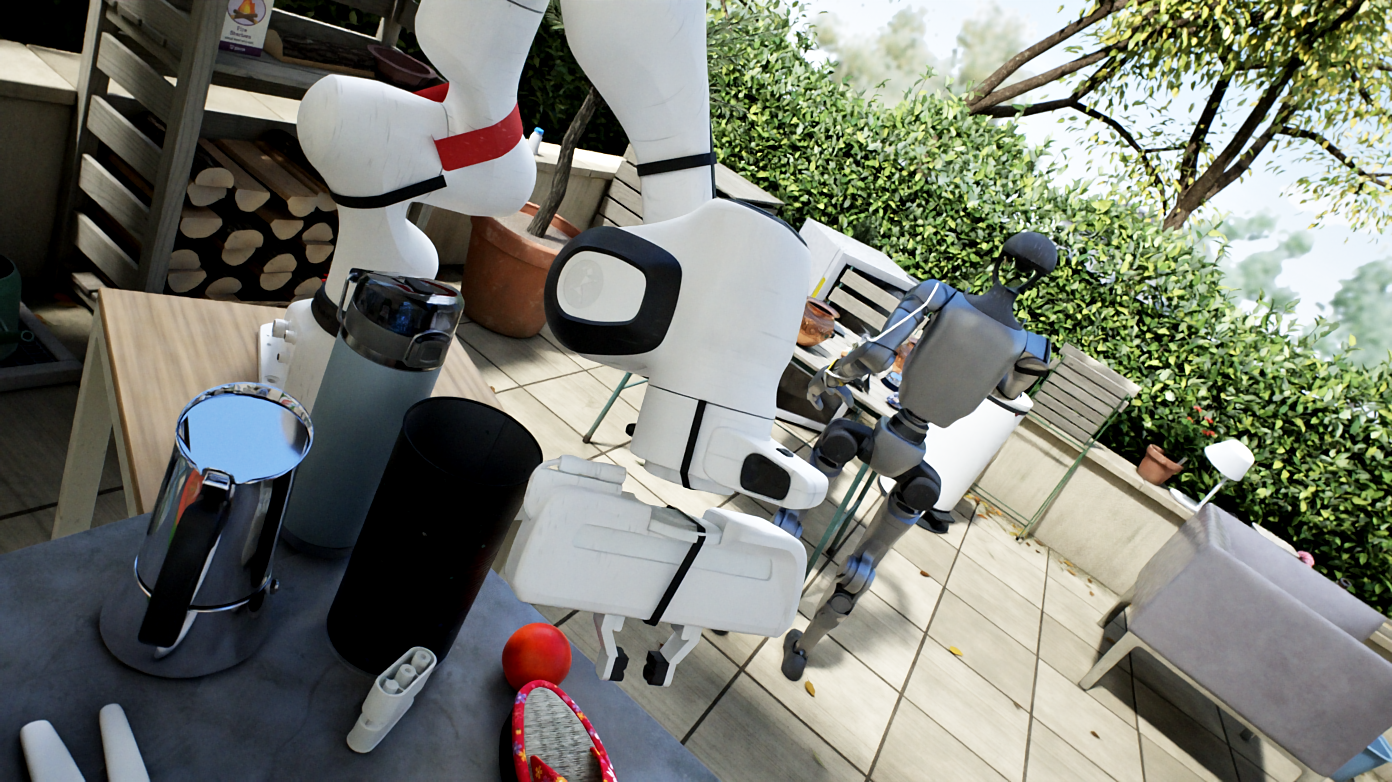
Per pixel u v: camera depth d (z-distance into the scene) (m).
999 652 2.785
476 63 0.748
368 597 0.545
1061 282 4.111
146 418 0.780
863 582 1.990
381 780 0.513
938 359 1.755
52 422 1.680
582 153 3.980
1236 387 3.782
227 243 1.965
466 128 0.803
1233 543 3.015
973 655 2.682
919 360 1.773
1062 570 3.737
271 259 2.111
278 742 0.502
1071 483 3.844
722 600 0.508
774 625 0.525
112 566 0.551
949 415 1.792
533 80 3.730
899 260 4.604
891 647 2.485
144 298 0.941
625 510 0.476
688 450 0.464
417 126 0.779
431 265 0.879
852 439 1.891
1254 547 2.991
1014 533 3.857
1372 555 3.707
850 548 2.918
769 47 4.684
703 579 0.501
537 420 2.637
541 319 3.093
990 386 1.750
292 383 0.892
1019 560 3.603
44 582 0.518
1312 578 2.928
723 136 4.906
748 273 0.467
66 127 1.895
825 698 2.117
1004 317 1.707
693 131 0.604
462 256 3.418
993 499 4.027
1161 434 4.096
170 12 1.661
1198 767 2.758
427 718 0.566
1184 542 2.889
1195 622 2.614
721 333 0.466
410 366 0.559
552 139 4.224
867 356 1.743
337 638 0.570
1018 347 1.712
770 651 2.176
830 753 1.948
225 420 0.481
